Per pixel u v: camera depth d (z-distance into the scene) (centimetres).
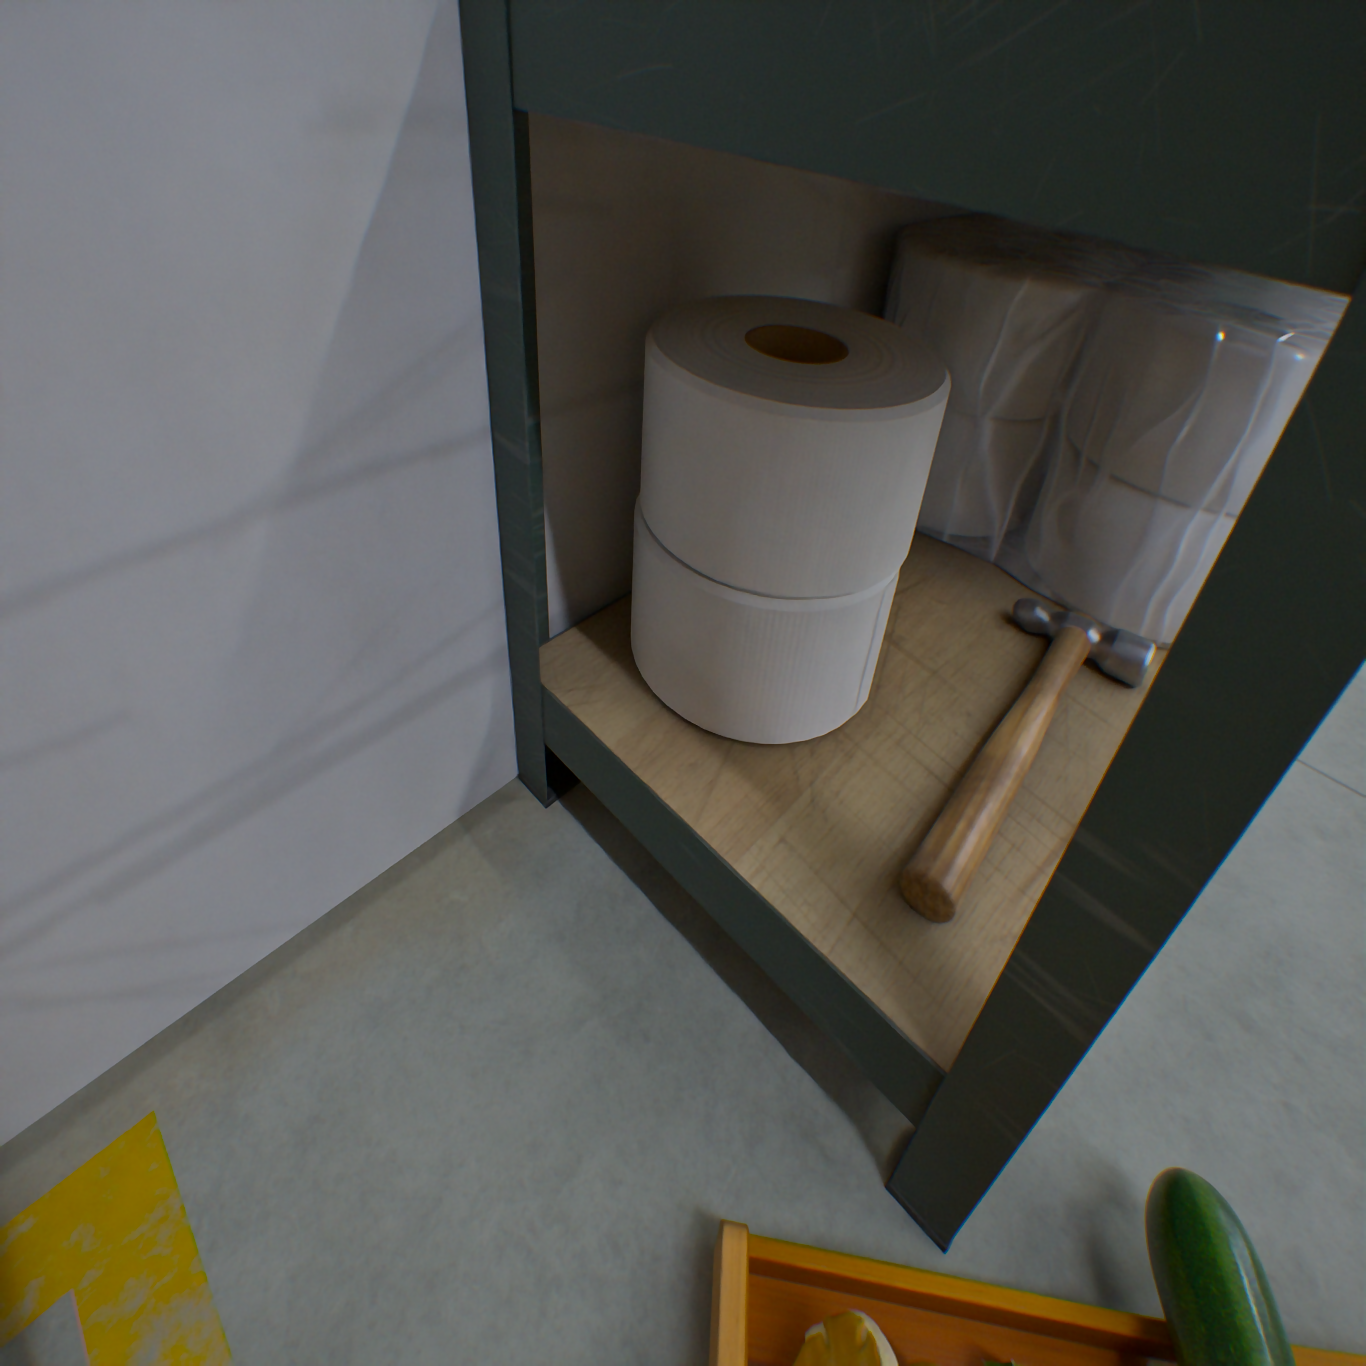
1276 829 57.8
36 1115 37.6
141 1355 31.4
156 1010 40.6
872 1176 38.4
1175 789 20.2
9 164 23.3
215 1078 39.8
